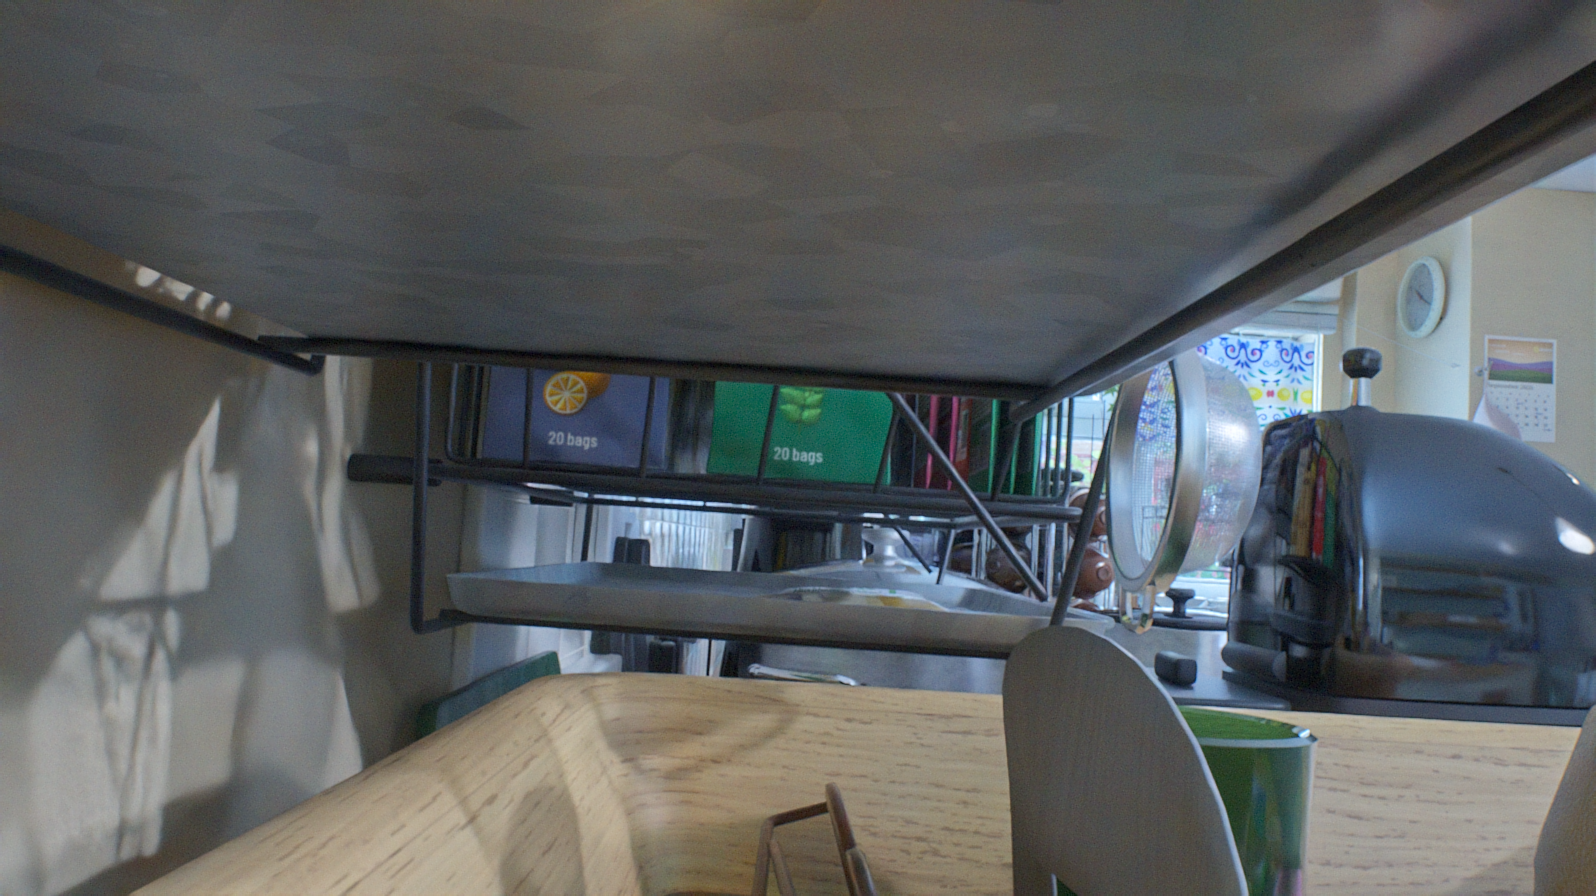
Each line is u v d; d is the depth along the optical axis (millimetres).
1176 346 255
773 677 858
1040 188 153
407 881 175
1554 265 3531
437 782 204
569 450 433
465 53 121
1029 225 170
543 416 434
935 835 343
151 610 305
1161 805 188
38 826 262
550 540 771
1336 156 133
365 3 110
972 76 118
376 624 476
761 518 1132
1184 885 180
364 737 469
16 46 126
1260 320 4010
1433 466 467
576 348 318
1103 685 209
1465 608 453
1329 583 461
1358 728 360
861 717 358
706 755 352
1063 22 105
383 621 484
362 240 208
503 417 434
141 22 118
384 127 146
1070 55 111
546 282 234
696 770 350
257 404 359
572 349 320
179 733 323
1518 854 342
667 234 189
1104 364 249
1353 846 343
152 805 311
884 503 414
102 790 287
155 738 310
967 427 498
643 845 334
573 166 157
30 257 223
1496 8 96
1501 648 452
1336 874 339
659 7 107
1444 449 471
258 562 366
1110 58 111
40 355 253
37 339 252
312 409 400
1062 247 181
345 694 446
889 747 354
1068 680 221
